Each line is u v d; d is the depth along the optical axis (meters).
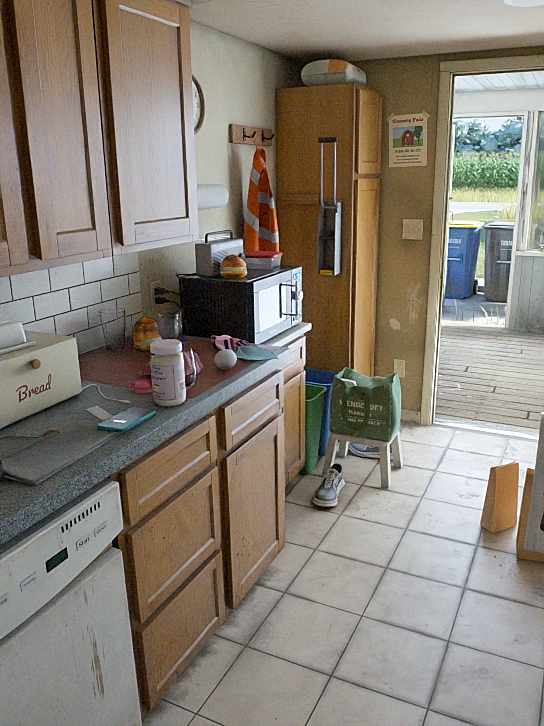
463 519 2.754
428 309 3.577
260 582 2.350
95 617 1.360
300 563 2.463
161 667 1.660
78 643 1.317
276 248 3.002
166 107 1.877
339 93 3.032
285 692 1.837
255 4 2.225
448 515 2.789
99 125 1.618
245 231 2.967
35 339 1.644
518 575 2.357
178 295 2.613
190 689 1.852
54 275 1.958
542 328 5.880
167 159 1.914
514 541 2.578
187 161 1.999
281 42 2.885
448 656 1.964
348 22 2.512
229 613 2.182
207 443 1.741
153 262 2.429
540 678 1.862
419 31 2.678
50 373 1.592
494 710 1.753
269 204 2.915
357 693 1.828
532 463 3.270
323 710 1.771
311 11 2.333
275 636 2.068
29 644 1.184
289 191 3.293
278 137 3.237
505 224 7.072
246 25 2.541
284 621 2.139
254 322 2.366
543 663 1.921
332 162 3.145
